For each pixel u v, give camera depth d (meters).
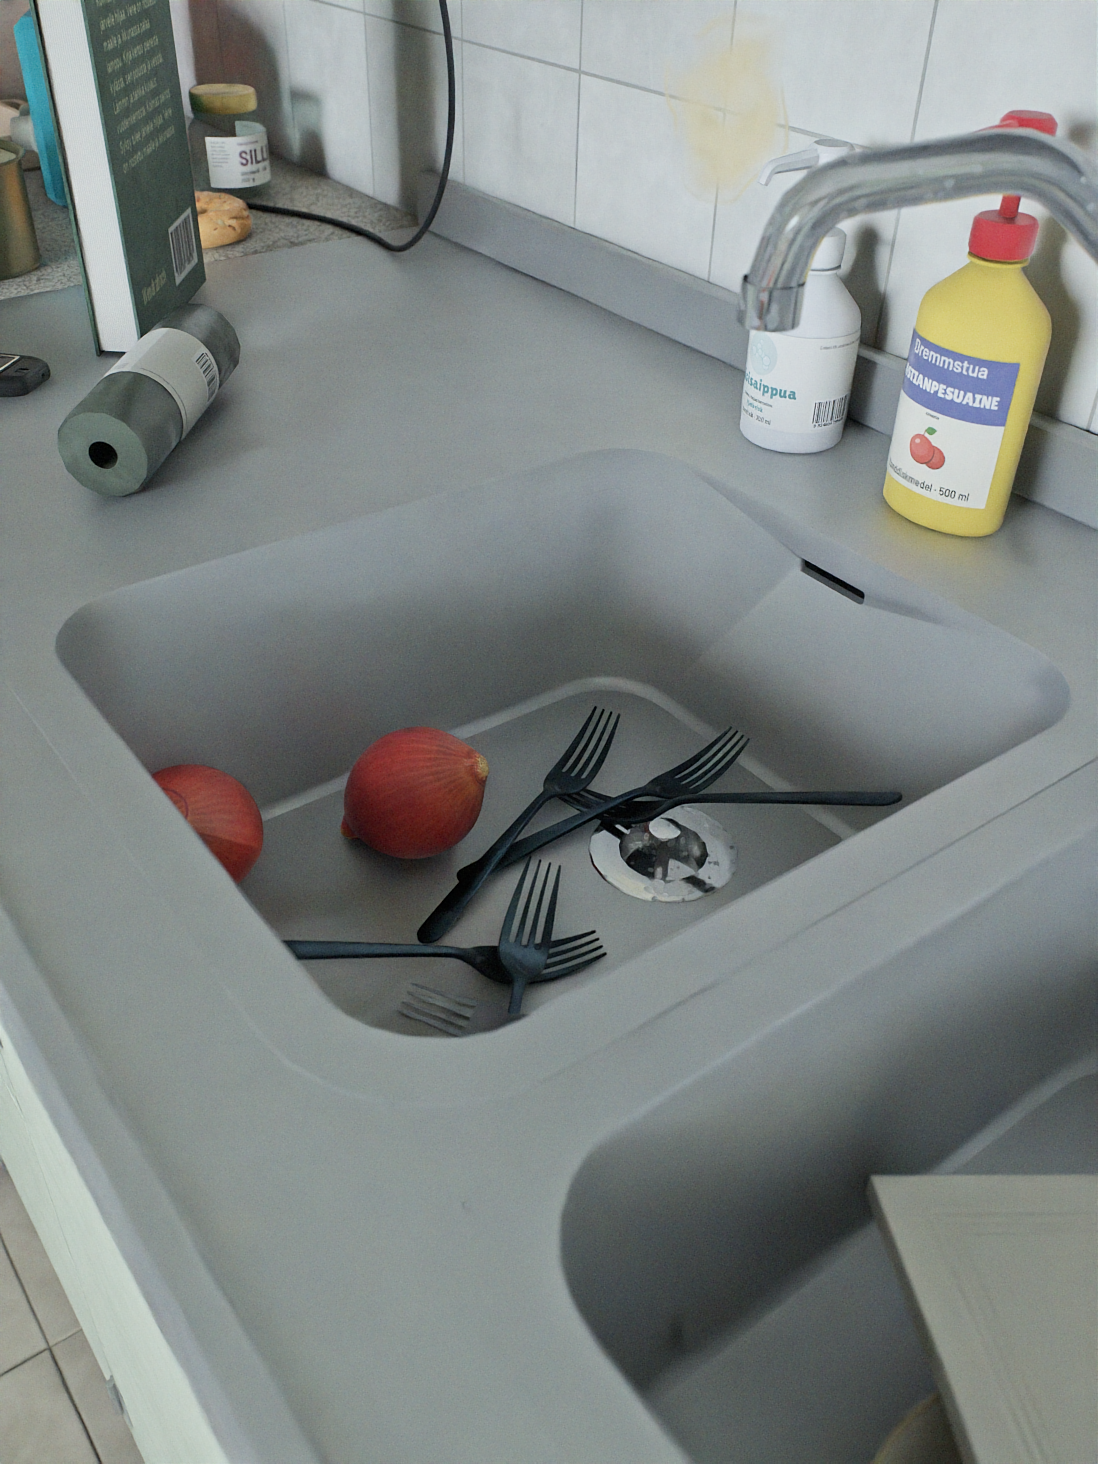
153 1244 0.347
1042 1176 0.484
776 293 0.485
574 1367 0.326
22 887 0.460
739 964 0.437
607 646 0.841
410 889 0.694
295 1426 0.310
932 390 0.658
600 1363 0.326
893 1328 0.503
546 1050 0.406
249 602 0.672
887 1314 0.508
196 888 0.461
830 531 0.689
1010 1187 0.478
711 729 0.809
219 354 0.783
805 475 0.745
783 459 0.762
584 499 0.780
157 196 0.881
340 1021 0.413
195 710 0.682
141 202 0.850
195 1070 0.397
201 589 0.651
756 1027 0.415
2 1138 1.144
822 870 0.475
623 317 0.954
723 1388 0.483
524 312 0.959
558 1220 0.358
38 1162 0.860
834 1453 0.466
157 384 0.710
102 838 0.482
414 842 0.676
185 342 0.756
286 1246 0.351
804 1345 0.497
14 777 0.509
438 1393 0.320
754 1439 0.469
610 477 0.778
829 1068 0.452
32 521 0.680
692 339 0.898
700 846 0.732
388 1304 0.338
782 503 0.715
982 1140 0.573
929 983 0.470
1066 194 0.463
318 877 0.700
